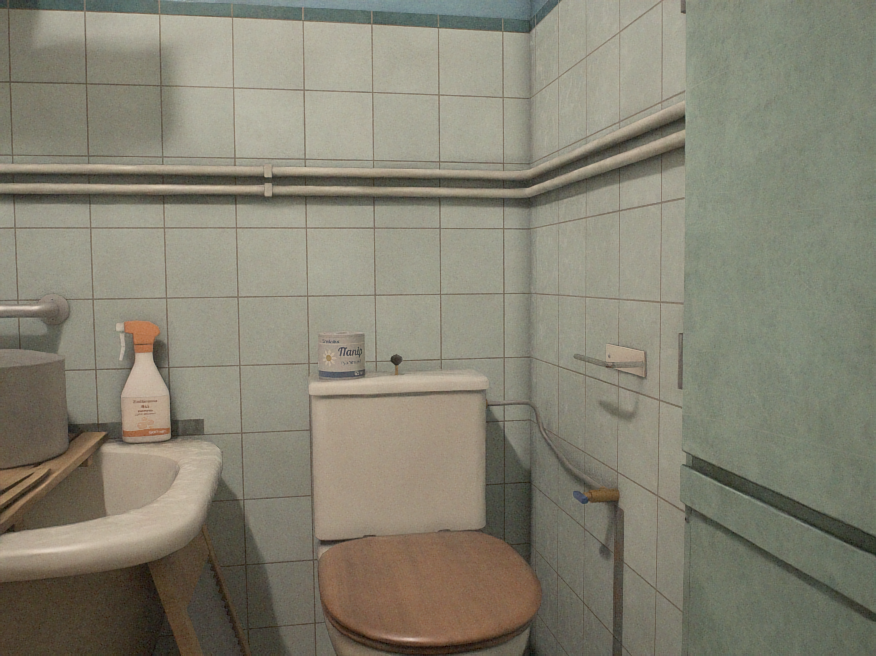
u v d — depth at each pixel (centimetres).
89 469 152.4
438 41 170.1
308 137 166.0
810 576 52.0
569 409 154.2
